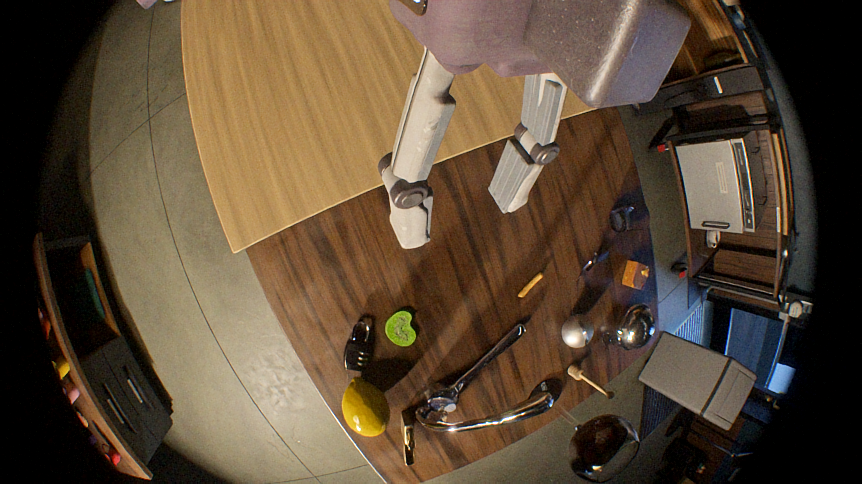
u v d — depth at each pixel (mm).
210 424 1021
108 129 798
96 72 690
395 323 382
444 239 390
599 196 435
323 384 374
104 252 852
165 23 804
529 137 115
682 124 1409
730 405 777
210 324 1010
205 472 1012
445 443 419
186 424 990
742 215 865
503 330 418
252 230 334
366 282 376
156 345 949
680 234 1475
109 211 849
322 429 1134
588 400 1416
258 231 335
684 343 1295
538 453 1387
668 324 1521
